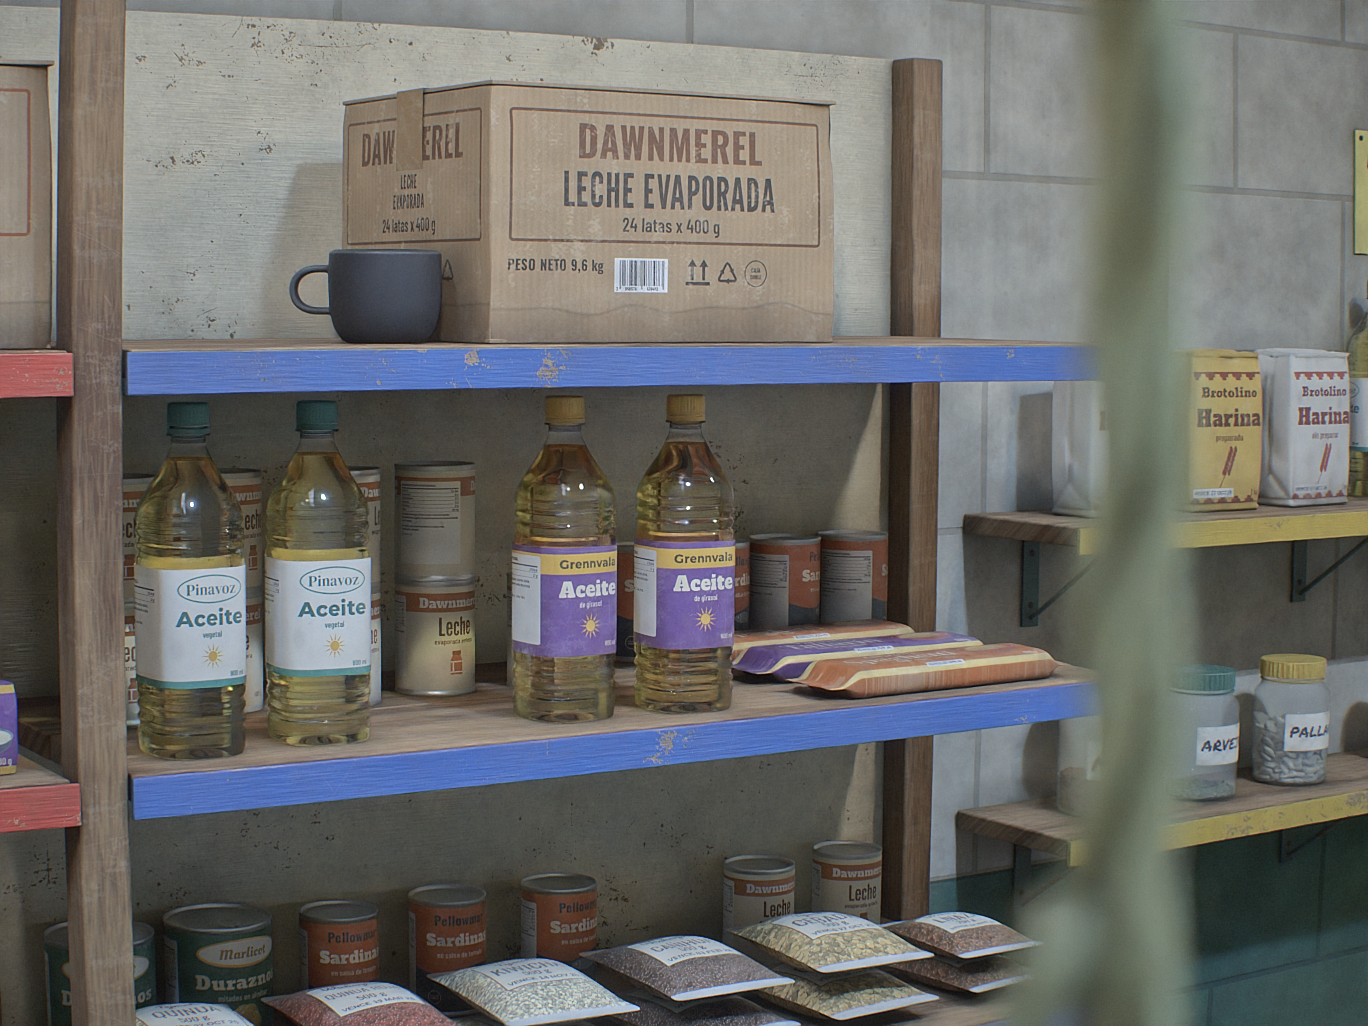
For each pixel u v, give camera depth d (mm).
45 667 2210
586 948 2397
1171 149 112
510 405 2449
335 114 2325
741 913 2517
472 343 2074
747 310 2183
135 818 1846
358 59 2333
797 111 2202
